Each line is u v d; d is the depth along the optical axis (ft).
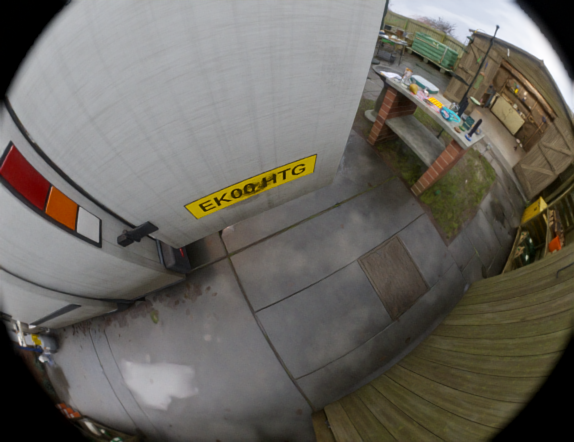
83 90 0.451
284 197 2.830
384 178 5.572
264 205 2.758
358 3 0.698
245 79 1.066
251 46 0.860
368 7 0.733
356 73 1.353
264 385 2.997
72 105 0.453
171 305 3.750
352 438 1.224
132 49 0.490
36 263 0.609
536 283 1.189
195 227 2.368
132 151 1.043
